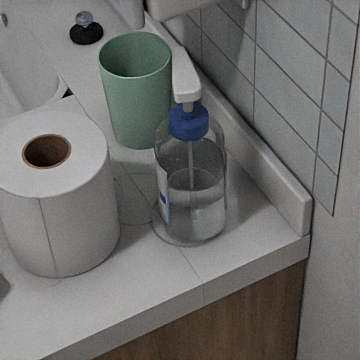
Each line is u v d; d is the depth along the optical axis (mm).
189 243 779
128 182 835
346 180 684
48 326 724
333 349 840
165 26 921
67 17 1027
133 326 738
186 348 814
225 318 813
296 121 721
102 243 751
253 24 726
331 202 719
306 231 774
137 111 822
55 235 714
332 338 832
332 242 751
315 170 724
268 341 887
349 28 592
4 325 726
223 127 845
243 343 863
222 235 784
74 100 922
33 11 1039
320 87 661
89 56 974
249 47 750
